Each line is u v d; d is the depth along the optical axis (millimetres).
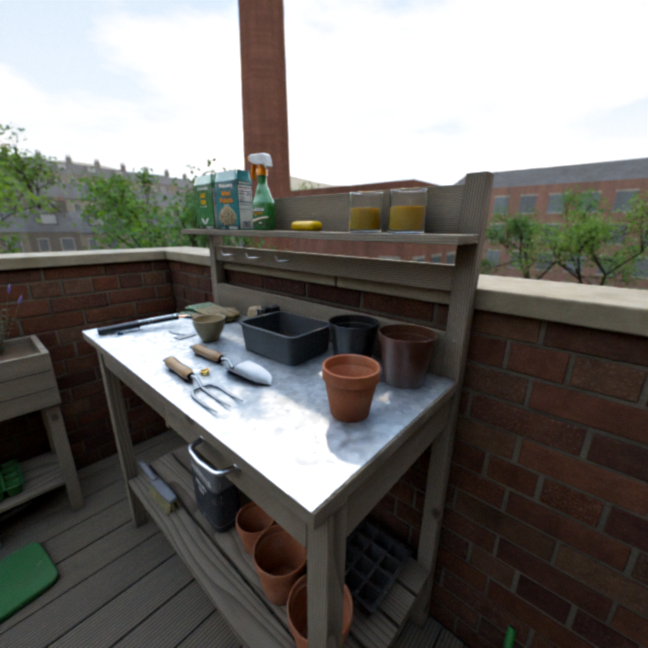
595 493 680
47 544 1295
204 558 994
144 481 1291
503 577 861
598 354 628
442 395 709
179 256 1674
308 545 492
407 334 800
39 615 1060
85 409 1656
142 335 1072
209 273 1548
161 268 1796
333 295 1053
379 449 531
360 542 1023
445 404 771
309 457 512
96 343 1009
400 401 678
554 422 703
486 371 777
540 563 788
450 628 1021
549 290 712
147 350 944
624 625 696
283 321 1055
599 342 624
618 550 675
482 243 700
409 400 683
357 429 583
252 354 921
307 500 431
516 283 799
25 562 1197
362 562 958
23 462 1488
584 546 716
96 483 1602
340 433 572
